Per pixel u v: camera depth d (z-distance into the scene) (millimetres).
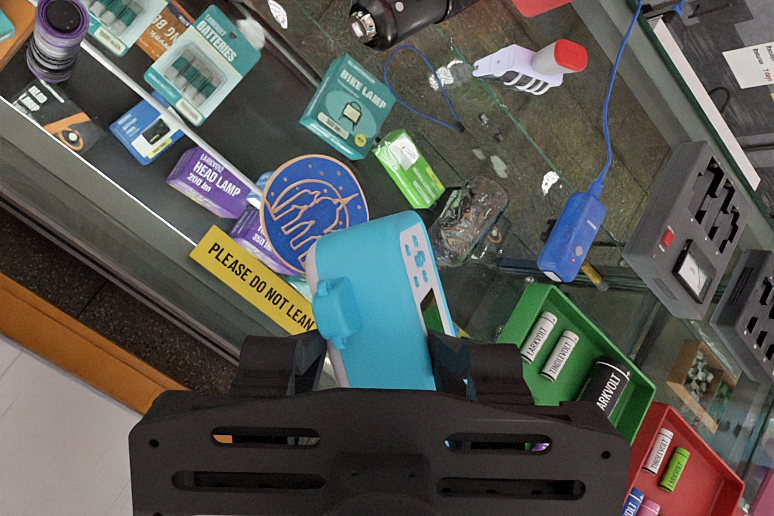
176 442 183
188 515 189
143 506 188
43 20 278
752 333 704
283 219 431
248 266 427
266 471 186
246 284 427
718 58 1876
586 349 603
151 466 185
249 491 189
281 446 186
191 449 184
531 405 205
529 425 184
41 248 1195
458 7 467
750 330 705
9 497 448
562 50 455
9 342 444
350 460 181
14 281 995
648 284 646
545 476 188
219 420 182
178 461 185
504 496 191
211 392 1379
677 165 646
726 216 680
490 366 223
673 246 618
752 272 716
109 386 1064
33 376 452
